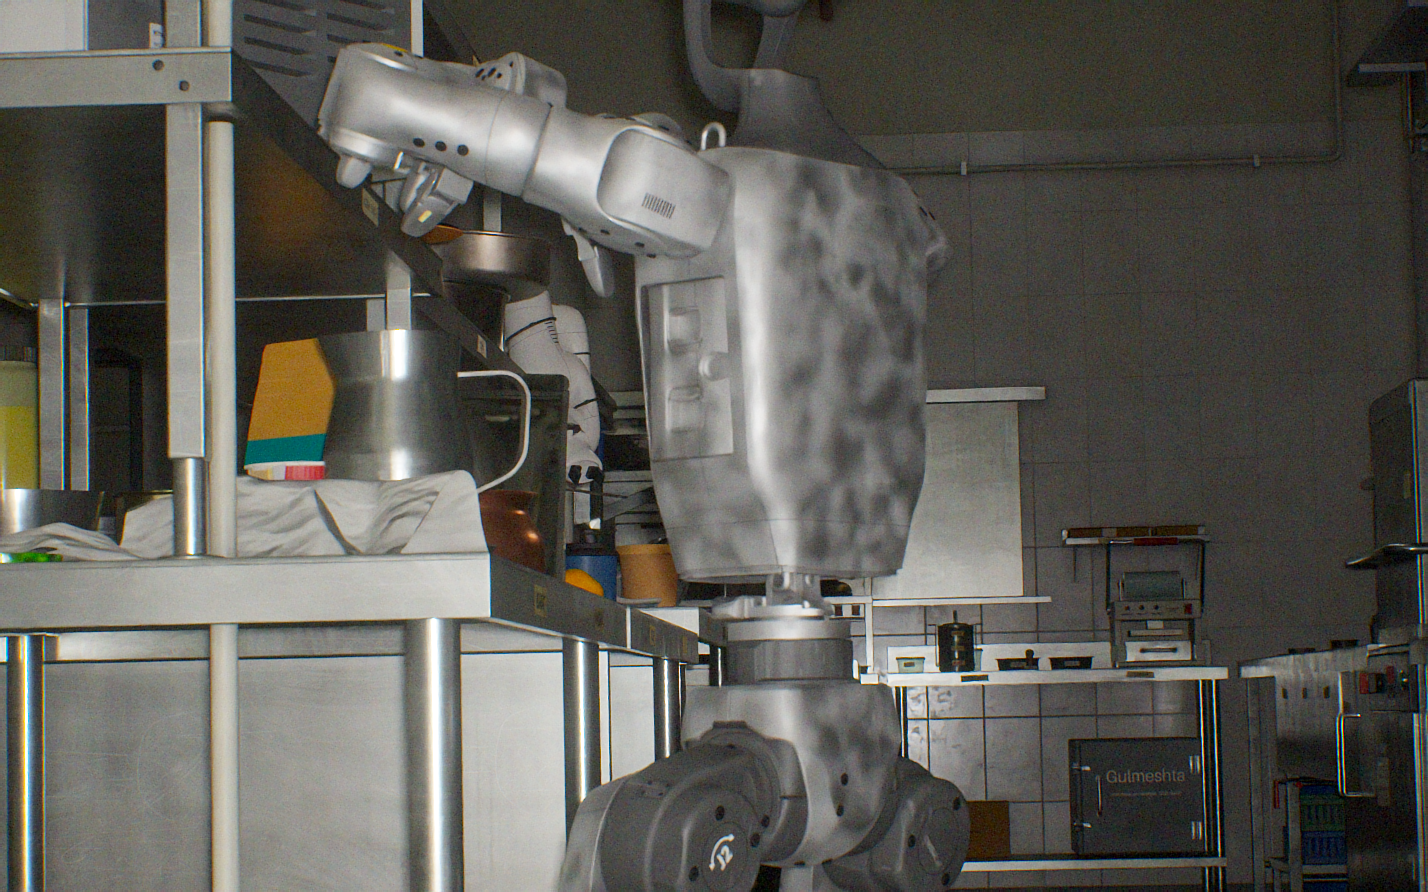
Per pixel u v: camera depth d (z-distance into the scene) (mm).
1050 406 12285
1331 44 12345
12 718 3545
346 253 3230
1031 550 12245
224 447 2463
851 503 2337
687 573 2353
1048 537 12246
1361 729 8607
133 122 2499
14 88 2415
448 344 2714
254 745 3654
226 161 2482
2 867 3656
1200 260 12303
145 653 3594
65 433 3516
